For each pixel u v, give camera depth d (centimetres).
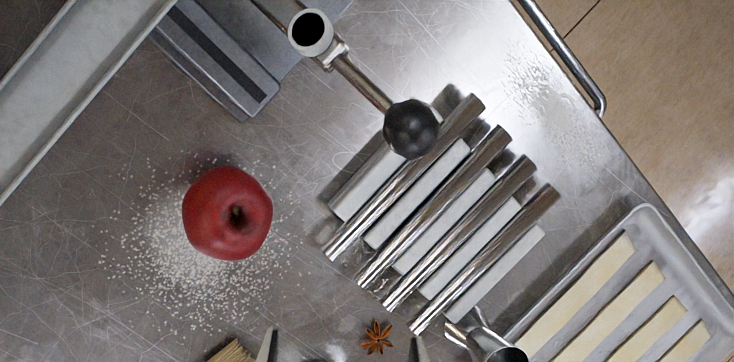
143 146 61.3
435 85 65.3
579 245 75.6
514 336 77.6
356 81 51.1
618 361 82.0
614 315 79.3
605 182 73.4
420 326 71.6
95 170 61.1
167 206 63.8
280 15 52.7
